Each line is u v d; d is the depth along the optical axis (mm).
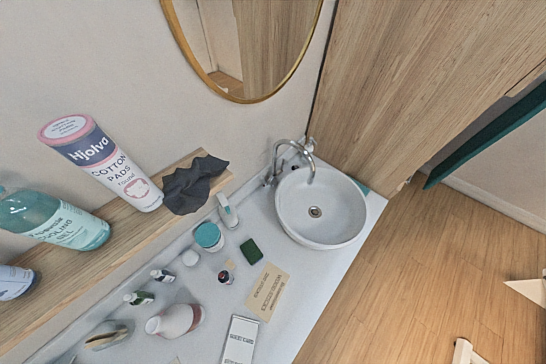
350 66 657
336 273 702
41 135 220
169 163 465
